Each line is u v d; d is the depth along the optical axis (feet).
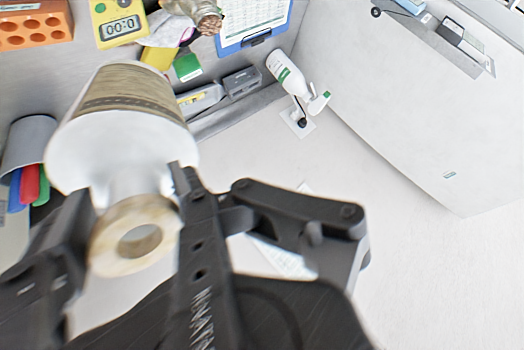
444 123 1.528
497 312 0.730
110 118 0.206
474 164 1.382
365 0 1.825
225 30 1.339
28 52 0.366
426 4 1.450
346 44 2.034
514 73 1.168
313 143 1.993
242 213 0.170
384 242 1.250
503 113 1.227
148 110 0.288
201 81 1.395
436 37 1.489
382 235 1.308
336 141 2.122
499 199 1.237
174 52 0.984
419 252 1.205
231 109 1.864
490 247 1.283
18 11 0.291
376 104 1.932
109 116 0.208
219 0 1.167
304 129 2.090
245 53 1.678
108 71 0.347
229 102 1.875
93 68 0.638
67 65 0.519
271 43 1.913
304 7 2.011
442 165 1.573
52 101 0.481
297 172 1.640
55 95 0.490
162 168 0.223
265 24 1.669
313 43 2.326
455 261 1.146
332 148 2.023
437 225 1.480
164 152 0.241
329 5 2.085
